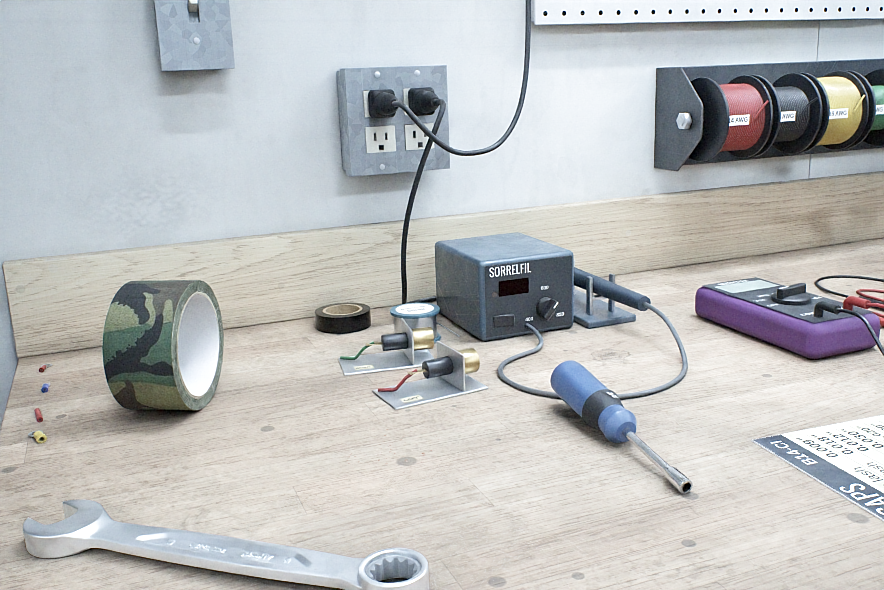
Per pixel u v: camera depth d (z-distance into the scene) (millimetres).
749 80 1075
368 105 936
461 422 684
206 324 767
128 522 549
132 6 872
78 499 550
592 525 524
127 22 874
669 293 1039
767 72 1177
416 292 1036
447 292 951
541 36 1045
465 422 684
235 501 571
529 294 886
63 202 888
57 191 884
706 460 603
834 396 707
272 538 523
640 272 1148
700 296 922
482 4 1009
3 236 874
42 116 864
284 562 478
